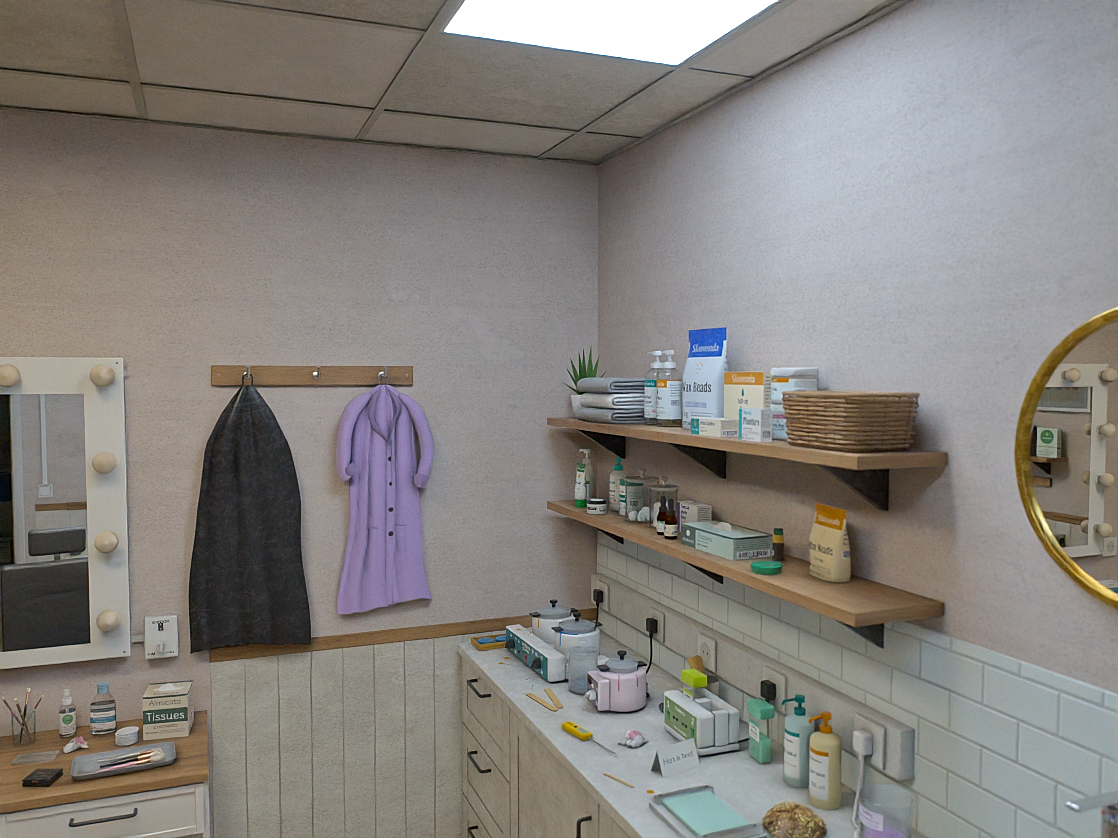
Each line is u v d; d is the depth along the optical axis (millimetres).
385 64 2098
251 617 2673
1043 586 1476
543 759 2253
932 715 1695
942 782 1676
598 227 3083
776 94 2127
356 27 1874
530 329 3016
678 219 2571
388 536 2820
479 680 2766
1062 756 1439
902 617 1634
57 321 2499
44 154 2468
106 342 2547
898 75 1758
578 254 3067
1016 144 1508
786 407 1805
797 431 1837
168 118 2533
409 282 2857
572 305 3068
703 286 2451
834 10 1782
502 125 2590
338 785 2848
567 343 3068
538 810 2306
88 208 2514
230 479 2634
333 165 2753
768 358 2177
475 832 2841
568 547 3106
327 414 2783
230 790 2727
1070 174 1416
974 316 1597
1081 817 1410
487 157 2932
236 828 2739
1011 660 1527
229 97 2341
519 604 3049
